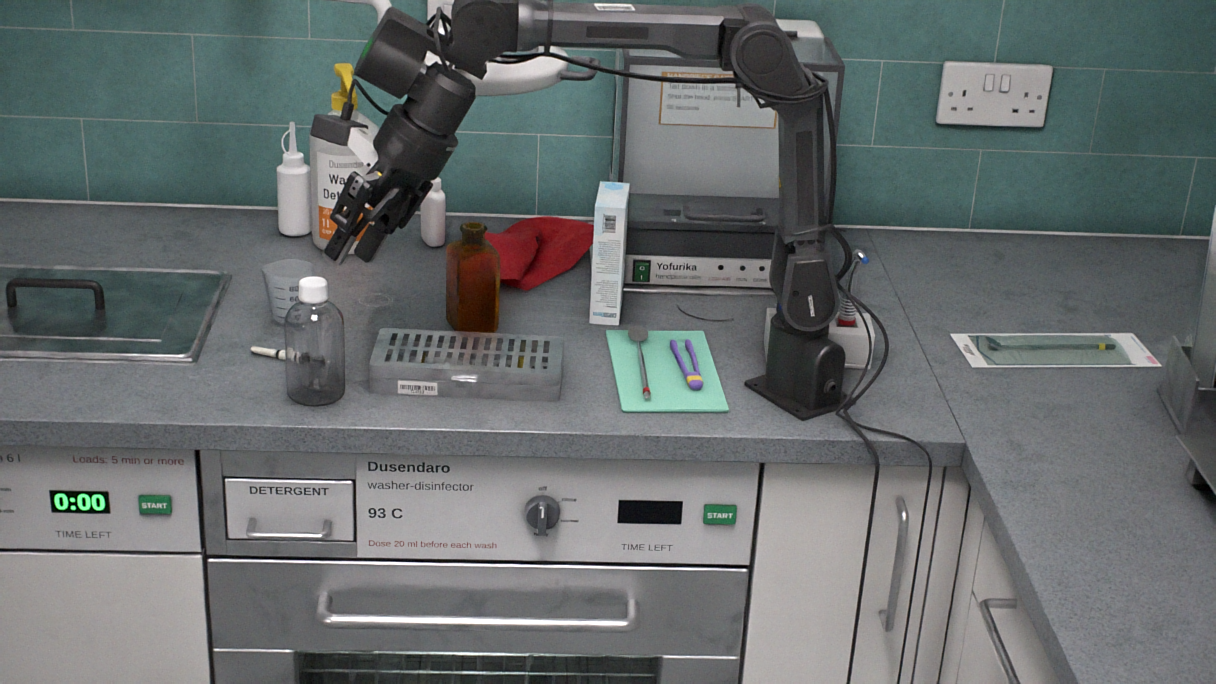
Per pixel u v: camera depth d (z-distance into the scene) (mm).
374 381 1822
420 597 1877
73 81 2205
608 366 1916
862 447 1795
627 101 2009
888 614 1870
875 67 2246
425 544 1847
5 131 2231
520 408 1814
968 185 2326
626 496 1832
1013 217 2350
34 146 2241
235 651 1898
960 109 2268
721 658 1933
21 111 2220
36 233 2177
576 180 2297
